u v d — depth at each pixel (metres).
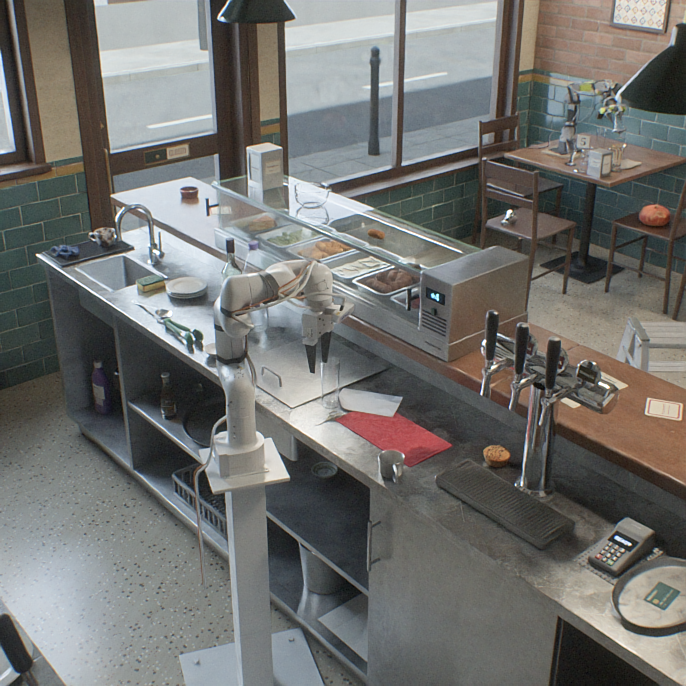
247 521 2.786
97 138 4.769
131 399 3.917
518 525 2.416
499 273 2.868
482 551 2.363
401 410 2.964
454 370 2.827
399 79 6.062
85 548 3.783
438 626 2.610
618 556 2.295
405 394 3.052
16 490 4.128
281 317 3.560
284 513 3.239
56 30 4.454
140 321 3.527
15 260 4.710
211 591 3.563
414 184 6.345
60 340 4.303
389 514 2.637
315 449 2.822
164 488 3.928
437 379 3.080
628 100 2.228
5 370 4.881
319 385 3.090
